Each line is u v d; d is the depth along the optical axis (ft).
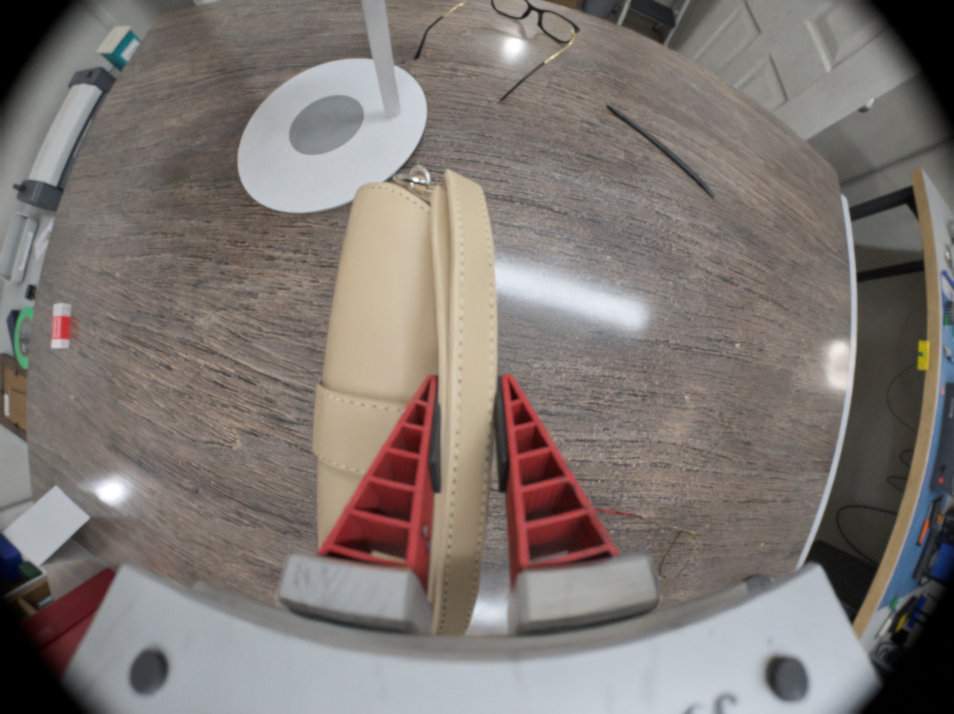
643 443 0.935
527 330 0.914
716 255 0.964
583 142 0.934
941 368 1.097
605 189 0.936
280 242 0.869
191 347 0.844
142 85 0.805
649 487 0.936
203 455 0.842
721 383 0.959
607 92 0.946
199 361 0.846
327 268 0.879
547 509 0.255
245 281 0.861
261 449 0.859
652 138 0.936
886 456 2.279
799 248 1.008
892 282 2.495
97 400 0.798
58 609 0.460
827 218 1.040
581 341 0.923
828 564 2.083
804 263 1.009
